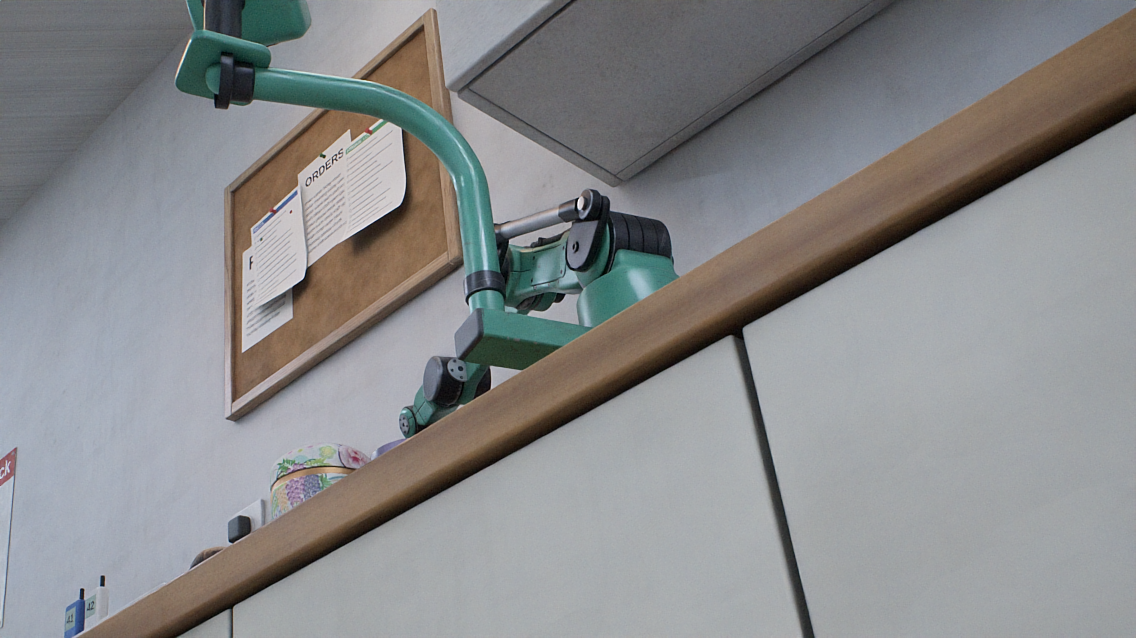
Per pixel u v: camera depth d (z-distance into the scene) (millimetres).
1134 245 540
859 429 610
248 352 2131
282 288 2081
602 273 1017
